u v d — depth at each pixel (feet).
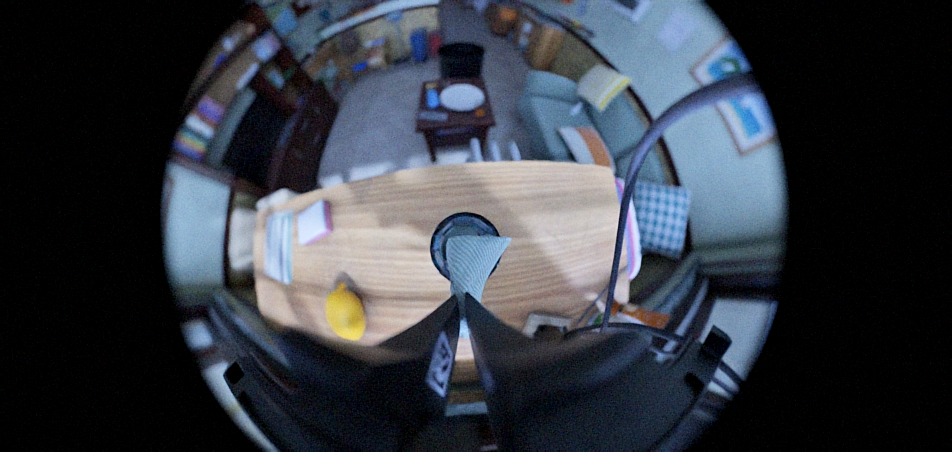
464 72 3.063
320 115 3.300
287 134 2.101
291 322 0.615
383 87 4.717
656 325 0.400
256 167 1.489
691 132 0.952
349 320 0.564
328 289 0.743
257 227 0.708
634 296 1.199
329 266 0.774
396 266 0.821
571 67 3.908
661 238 1.563
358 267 0.797
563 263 0.882
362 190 0.881
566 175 0.990
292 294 0.677
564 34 3.132
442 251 0.634
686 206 1.151
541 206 0.935
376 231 0.845
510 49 5.839
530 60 5.020
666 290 0.933
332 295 0.583
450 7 8.505
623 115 2.171
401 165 4.103
